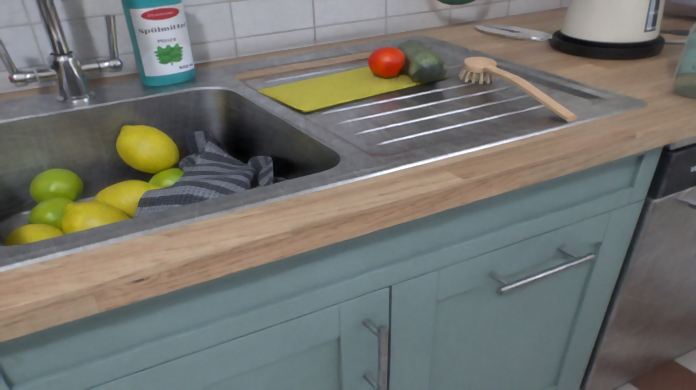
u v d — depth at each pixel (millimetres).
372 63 989
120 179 995
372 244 748
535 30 1242
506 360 1087
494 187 725
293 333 759
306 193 672
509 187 739
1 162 897
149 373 680
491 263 880
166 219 624
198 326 684
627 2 1038
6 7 919
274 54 1150
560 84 968
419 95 951
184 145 1019
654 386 1495
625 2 1038
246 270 664
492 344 1030
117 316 625
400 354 899
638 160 925
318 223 623
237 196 665
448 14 1309
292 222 620
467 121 849
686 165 956
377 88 971
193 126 1010
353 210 639
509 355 1082
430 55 961
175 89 977
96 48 1011
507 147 769
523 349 1094
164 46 955
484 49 1156
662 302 1223
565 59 1092
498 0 1351
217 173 871
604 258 1032
